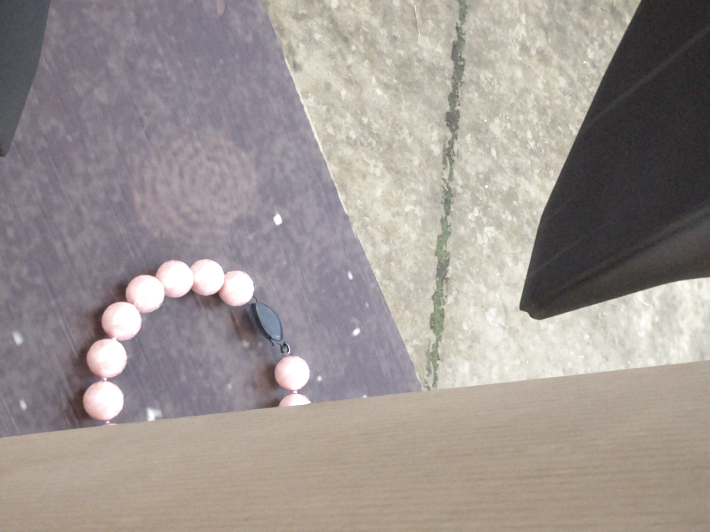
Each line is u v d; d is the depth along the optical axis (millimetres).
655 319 3158
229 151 365
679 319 3234
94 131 334
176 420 208
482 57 2831
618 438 118
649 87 124
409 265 2572
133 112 344
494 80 2849
